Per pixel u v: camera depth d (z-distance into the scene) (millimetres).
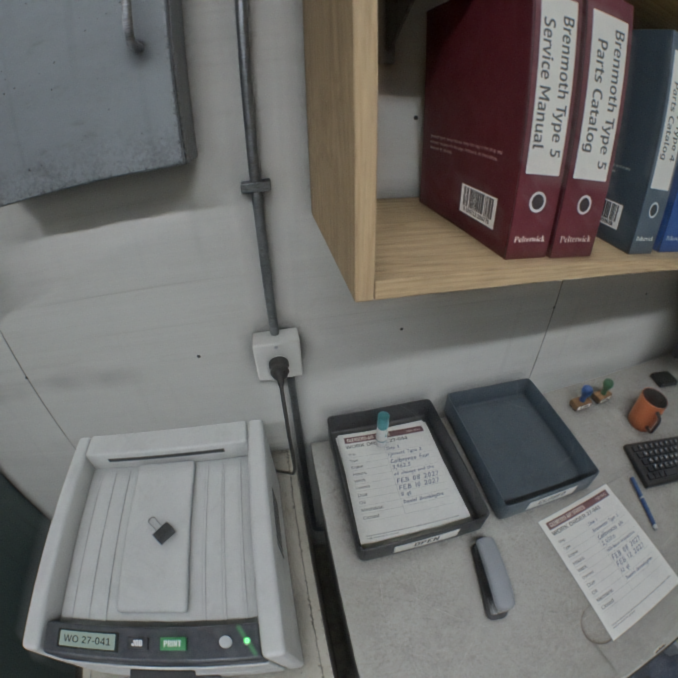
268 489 530
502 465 720
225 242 550
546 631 423
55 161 338
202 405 730
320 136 376
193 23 360
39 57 265
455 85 365
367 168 253
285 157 495
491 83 301
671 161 311
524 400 879
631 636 372
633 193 350
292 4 372
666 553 478
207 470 588
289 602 476
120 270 533
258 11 369
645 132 307
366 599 510
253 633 347
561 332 840
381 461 747
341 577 545
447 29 344
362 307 672
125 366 636
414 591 517
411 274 321
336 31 235
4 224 434
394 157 525
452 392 841
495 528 602
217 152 470
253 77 421
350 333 701
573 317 820
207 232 534
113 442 580
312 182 493
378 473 721
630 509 580
